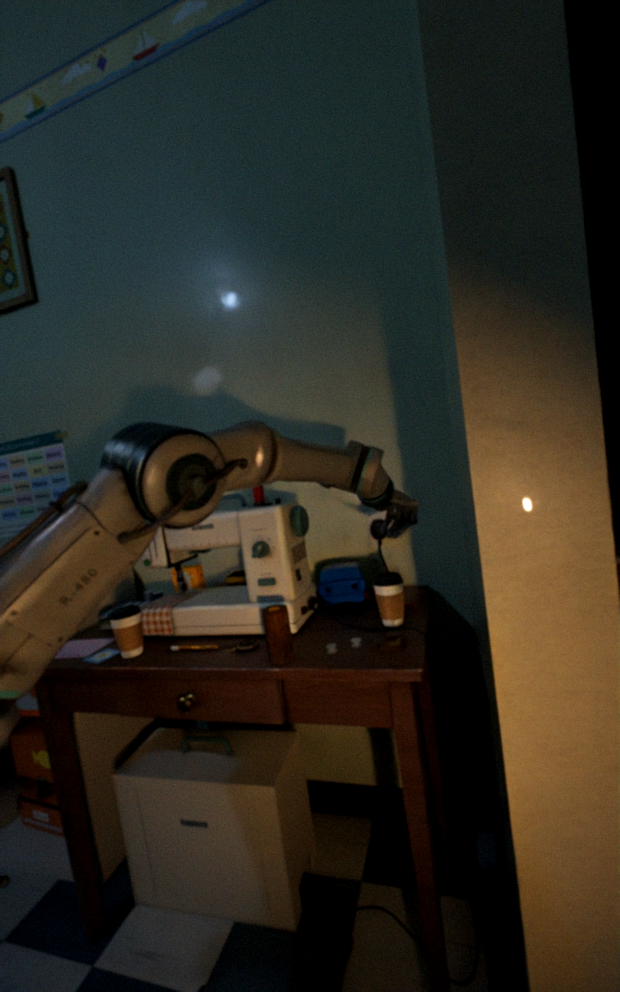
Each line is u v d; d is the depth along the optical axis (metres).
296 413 1.200
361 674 0.701
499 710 0.539
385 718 0.734
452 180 0.487
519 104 0.460
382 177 1.064
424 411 1.096
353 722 0.753
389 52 1.028
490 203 0.479
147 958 0.962
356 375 1.138
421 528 1.132
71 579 0.309
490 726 0.844
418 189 1.042
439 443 1.094
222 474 0.365
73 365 1.412
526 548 0.508
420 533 1.134
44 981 0.945
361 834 1.210
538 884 0.548
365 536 1.180
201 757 1.088
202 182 1.206
